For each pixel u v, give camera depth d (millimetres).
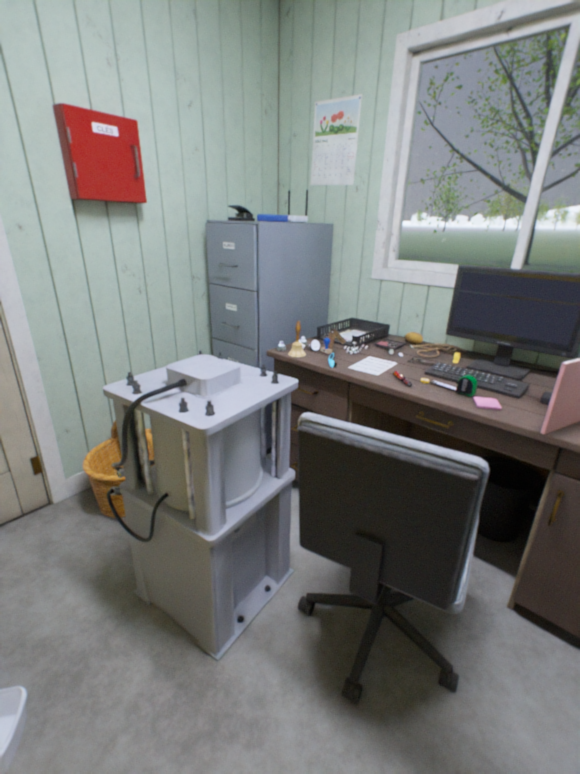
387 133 1986
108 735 1116
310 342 2060
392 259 2204
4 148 1484
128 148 1714
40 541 1752
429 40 1767
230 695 1209
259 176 2386
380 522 932
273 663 1296
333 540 1037
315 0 2053
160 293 2102
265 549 1537
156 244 2013
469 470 794
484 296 1679
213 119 2068
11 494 1824
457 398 1438
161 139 1896
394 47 1871
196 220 2147
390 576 989
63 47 1538
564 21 1524
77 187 1613
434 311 2081
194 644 1346
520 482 1874
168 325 2190
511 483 1912
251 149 2292
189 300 2248
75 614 1439
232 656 1313
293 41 2188
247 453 1232
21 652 1317
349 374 1637
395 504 888
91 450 1947
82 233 1748
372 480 892
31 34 1463
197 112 1994
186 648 1334
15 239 1578
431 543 883
